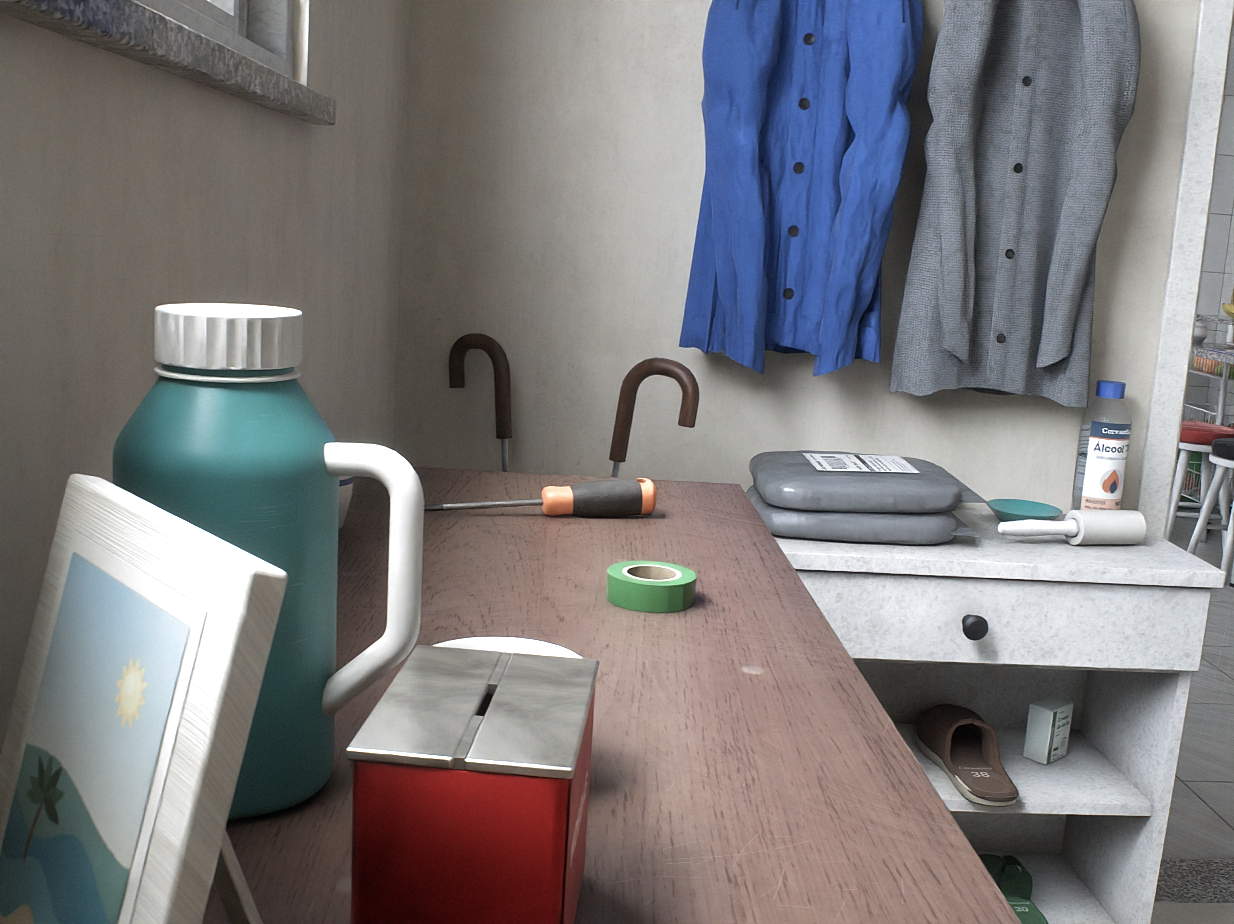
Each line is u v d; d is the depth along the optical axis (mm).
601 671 734
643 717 669
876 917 484
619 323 1864
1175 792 2515
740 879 507
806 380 1891
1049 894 1894
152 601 347
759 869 516
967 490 1721
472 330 1856
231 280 900
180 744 323
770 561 1002
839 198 1735
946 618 1632
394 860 401
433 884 402
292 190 1083
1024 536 1763
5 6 489
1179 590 1640
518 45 1785
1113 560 1656
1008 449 1924
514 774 394
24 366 555
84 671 370
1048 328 1774
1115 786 1782
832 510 1651
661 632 811
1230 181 5407
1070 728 1990
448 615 818
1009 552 1666
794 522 1654
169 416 502
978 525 1815
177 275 772
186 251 788
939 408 1908
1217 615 3797
